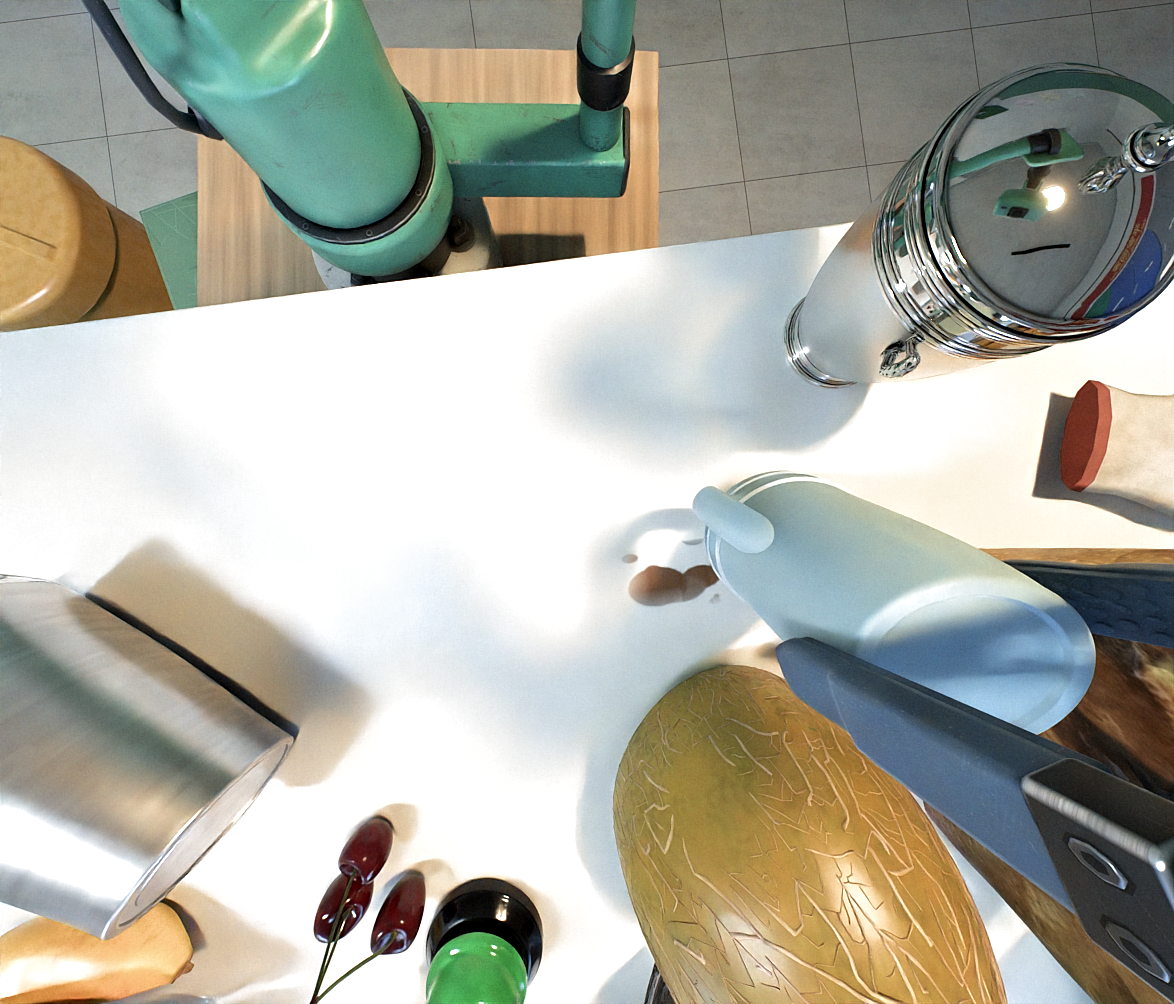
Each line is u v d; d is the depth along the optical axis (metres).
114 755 0.133
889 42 0.954
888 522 0.102
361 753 0.195
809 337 0.168
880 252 0.119
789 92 0.951
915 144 0.954
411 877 0.188
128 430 0.194
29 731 0.127
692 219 0.949
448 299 0.196
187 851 0.144
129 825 0.125
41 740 0.127
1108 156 0.089
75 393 0.194
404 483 0.195
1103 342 0.199
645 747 0.161
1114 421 0.179
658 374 0.197
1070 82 0.095
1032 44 0.957
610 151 0.191
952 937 0.097
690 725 0.153
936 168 0.102
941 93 0.955
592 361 0.196
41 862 0.116
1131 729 0.108
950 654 0.081
